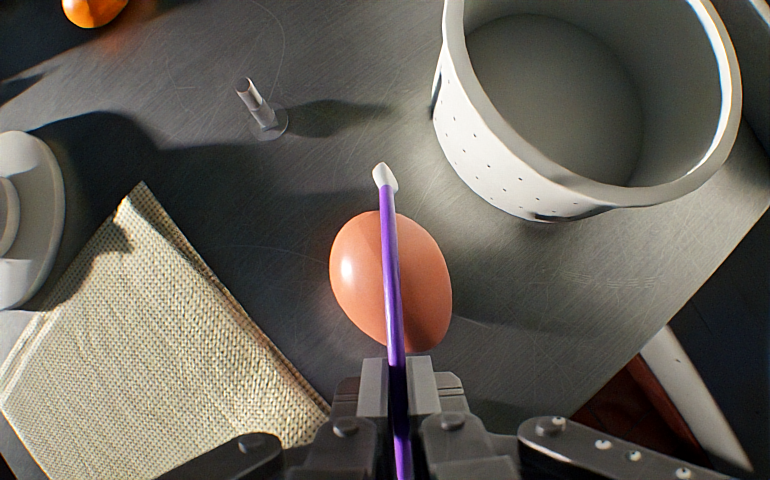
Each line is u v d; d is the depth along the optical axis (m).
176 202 0.280
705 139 0.222
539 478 0.088
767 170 0.323
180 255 0.267
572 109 0.301
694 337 0.751
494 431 0.300
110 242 0.266
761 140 0.318
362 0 0.292
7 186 0.240
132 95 0.276
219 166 0.283
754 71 0.277
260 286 0.286
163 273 0.270
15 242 0.253
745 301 0.548
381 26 0.293
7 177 0.251
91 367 0.267
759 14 0.239
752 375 0.641
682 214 0.314
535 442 0.089
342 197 0.291
